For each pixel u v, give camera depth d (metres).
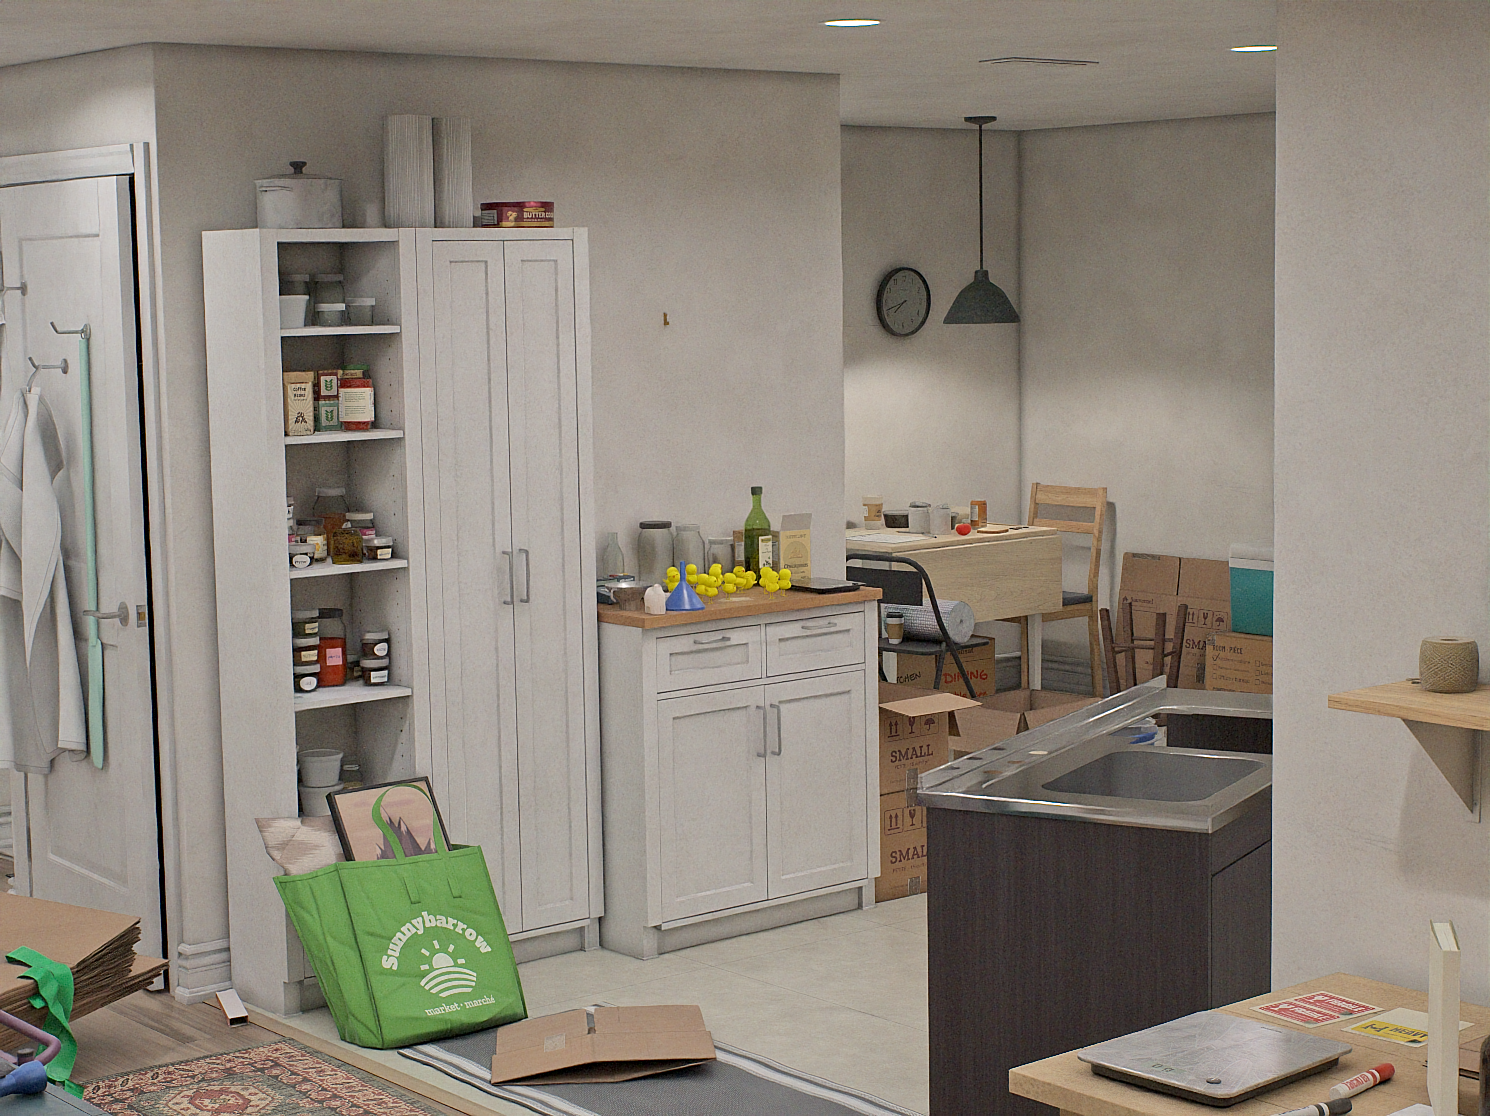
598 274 7.087
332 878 6.129
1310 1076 3.262
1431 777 3.630
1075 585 10.861
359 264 6.454
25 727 6.913
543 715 6.699
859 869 7.203
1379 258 3.624
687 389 7.316
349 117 6.554
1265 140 9.903
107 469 6.486
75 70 6.516
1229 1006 3.576
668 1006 6.137
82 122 6.510
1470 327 3.519
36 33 5.933
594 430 7.118
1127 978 4.260
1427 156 3.549
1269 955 4.470
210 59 6.295
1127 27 6.267
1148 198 10.376
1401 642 3.650
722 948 6.867
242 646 6.293
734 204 7.375
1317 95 3.681
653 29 6.102
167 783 6.420
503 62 6.838
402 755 6.496
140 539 6.395
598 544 7.156
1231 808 4.244
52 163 6.632
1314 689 3.774
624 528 7.210
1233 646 9.594
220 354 6.255
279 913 6.264
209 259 6.257
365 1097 5.647
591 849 6.819
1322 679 3.762
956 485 10.809
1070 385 10.787
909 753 7.358
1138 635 10.529
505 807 6.635
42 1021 5.643
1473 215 3.501
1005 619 10.453
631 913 6.786
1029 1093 3.287
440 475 6.434
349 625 6.617
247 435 6.186
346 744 6.638
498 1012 6.126
